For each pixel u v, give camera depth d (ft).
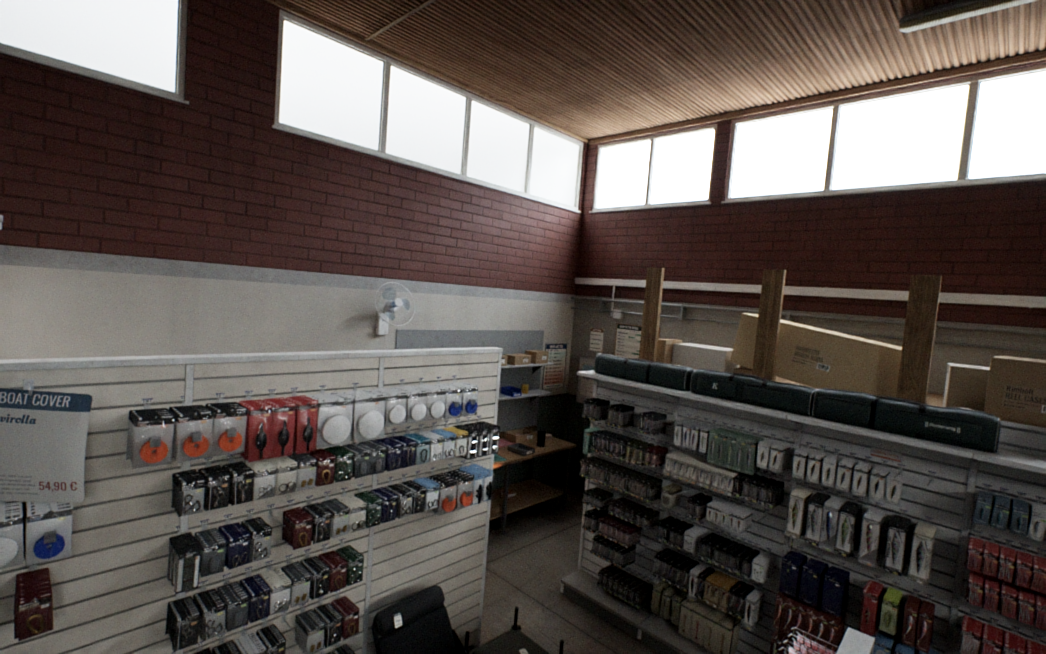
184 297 12.401
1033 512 8.269
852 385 11.112
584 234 22.875
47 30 10.428
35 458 5.827
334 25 14.316
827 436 10.839
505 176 19.770
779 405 10.782
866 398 9.764
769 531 11.642
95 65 11.003
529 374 21.483
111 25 11.124
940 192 14.167
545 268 21.601
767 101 17.078
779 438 11.511
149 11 11.563
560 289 22.437
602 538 14.233
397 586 10.522
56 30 10.521
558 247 22.064
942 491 9.505
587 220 22.765
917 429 9.133
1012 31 12.029
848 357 11.167
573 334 23.264
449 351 10.828
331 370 9.055
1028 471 8.711
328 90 14.602
